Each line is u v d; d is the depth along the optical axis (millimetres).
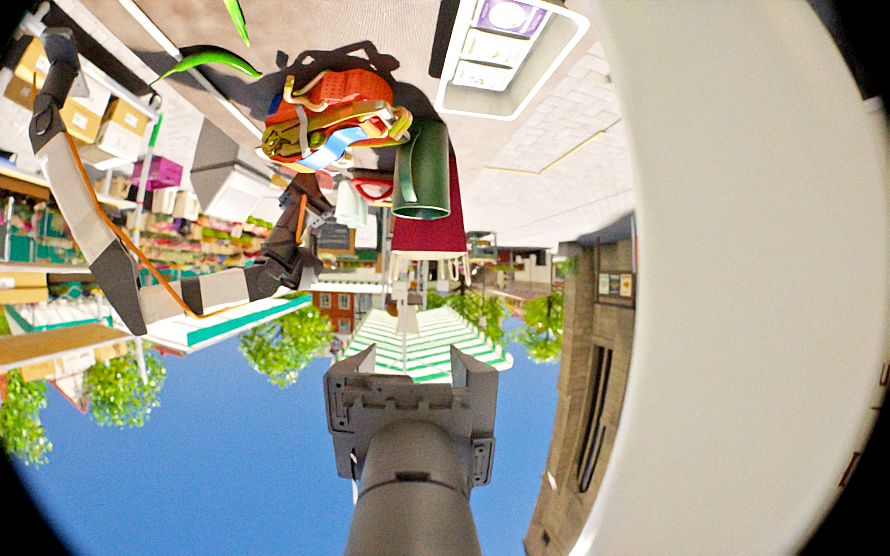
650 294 57
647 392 51
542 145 2215
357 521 73
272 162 673
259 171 1285
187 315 302
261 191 1355
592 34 234
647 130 53
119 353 864
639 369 58
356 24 250
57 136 100
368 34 269
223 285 354
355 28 256
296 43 266
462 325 4933
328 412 161
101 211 186
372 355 226
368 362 210
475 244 8246
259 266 402
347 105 339
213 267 5930
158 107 1076
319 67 323
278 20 219
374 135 401
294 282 478
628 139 69
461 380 197
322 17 230
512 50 280
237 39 229
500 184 3439
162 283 264
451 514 76
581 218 5362
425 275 2770
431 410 150
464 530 70
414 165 477
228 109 384
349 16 235
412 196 455
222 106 370
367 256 16888
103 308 3511
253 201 1351
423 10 234
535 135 2045
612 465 60
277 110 363
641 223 65
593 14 68
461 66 326
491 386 176
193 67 244
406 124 365
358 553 55
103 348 736
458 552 57
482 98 388
